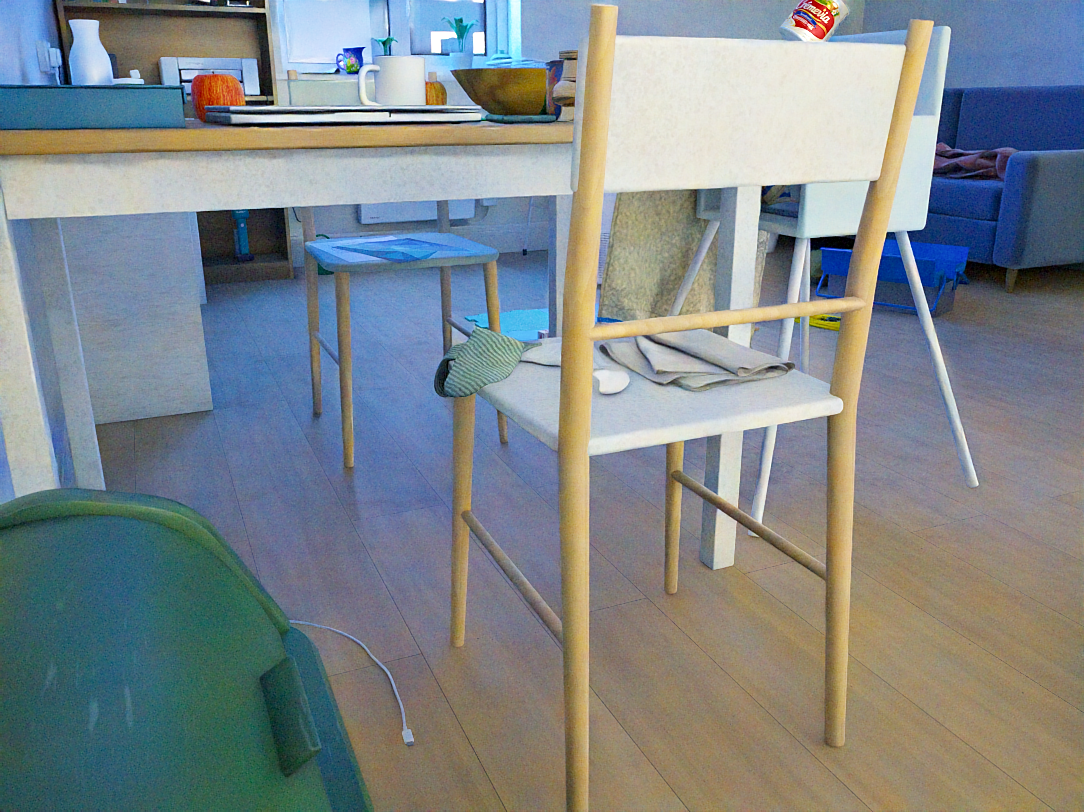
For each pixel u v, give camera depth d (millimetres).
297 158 1081
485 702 1199
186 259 2219
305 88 2081
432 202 4524
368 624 1380
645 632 1357
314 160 1090
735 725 1154
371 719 1167
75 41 2326
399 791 1044
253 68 3785
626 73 749
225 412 2331
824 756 1099
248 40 4021
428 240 2154
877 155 893
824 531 1677
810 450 2068
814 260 3948
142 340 2232
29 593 414
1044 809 1015
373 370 2696
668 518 1411
